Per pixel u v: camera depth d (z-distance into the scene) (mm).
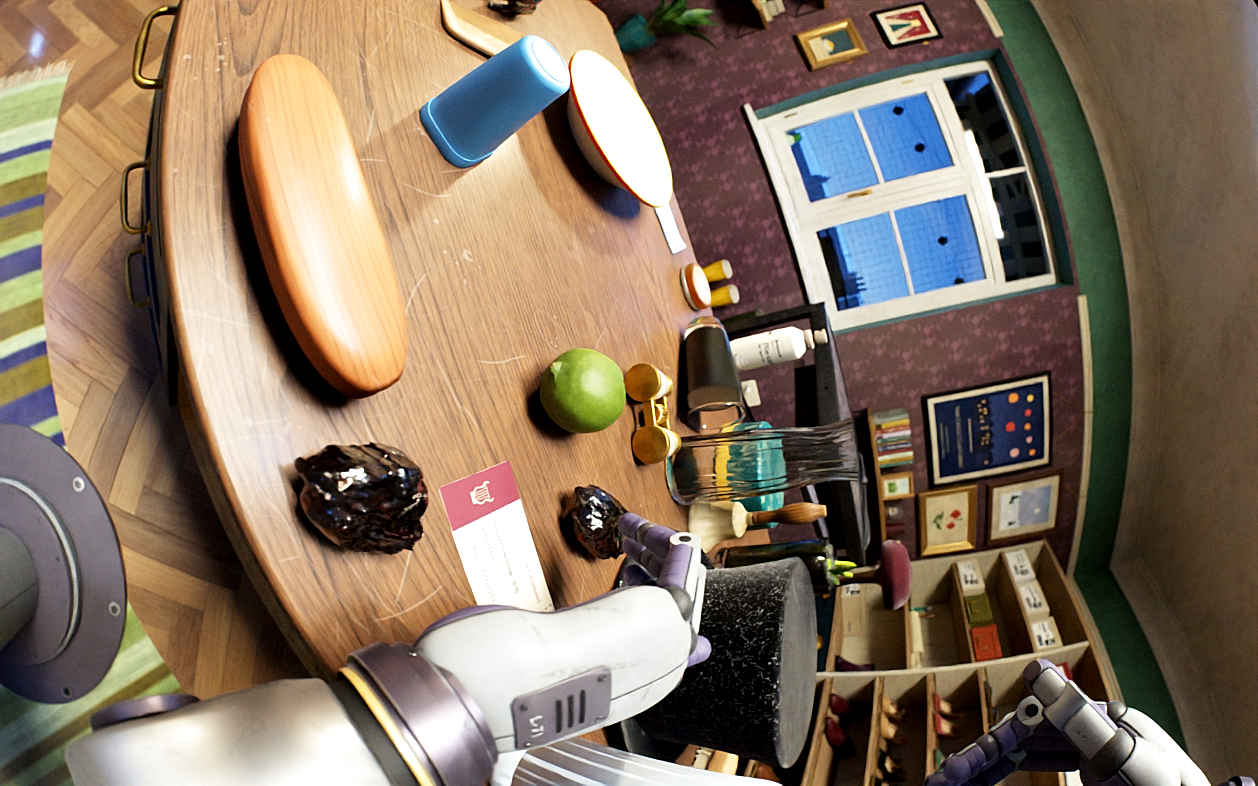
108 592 357
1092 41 689
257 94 116
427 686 103
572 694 130
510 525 274
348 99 201
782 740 261
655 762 191
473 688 114
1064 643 1165
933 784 124
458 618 130
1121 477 1312
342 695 92
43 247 280
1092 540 1459
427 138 258
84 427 396
